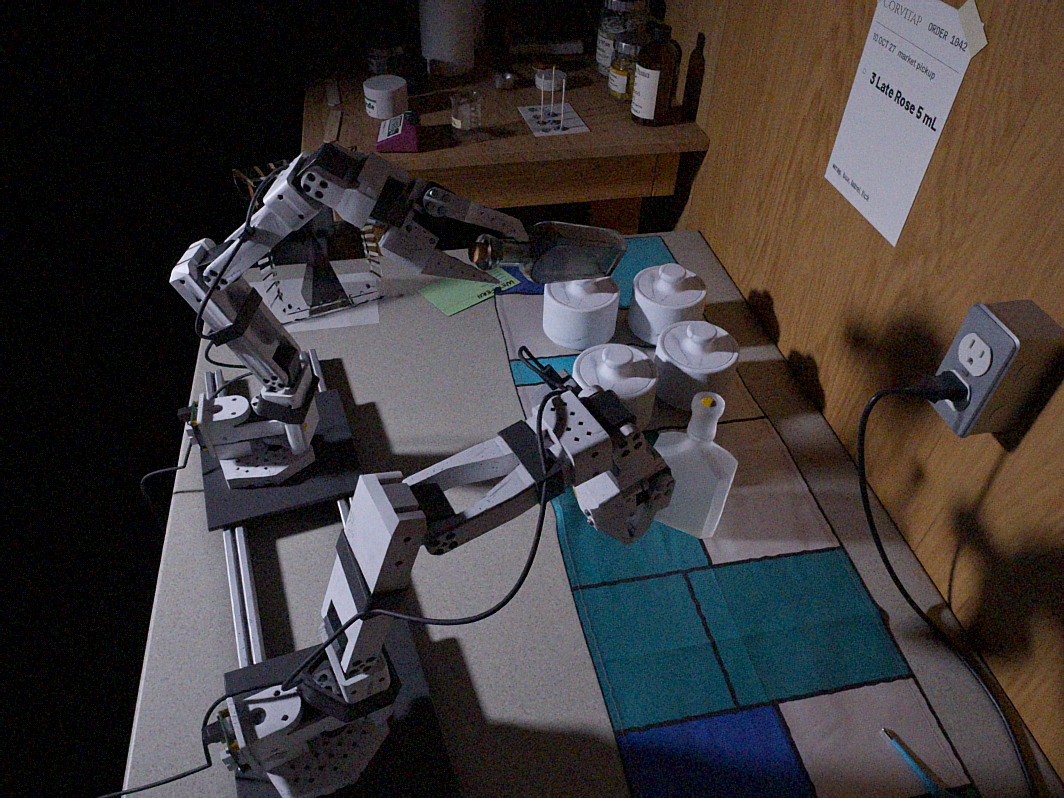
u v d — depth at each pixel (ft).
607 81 4.178
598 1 5.146
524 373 3.081
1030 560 1.995
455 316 3.350
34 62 10.842
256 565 2.395
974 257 2.072
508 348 3.193
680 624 2.272
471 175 3.673
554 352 3.180
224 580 2.352
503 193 3.774
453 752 1.987
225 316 2.109
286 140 8.330
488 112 3.840
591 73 4.260
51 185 9.210
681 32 3.847
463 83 4.115
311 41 4.570
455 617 2.278
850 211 2.619
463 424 2.868
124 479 5.841
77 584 5.152
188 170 9.526
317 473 2.564
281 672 2.047
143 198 8.998
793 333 3.110
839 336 2.781
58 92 11.327
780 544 2.491
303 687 1.746
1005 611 2.104
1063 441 1.848
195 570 2.375
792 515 2.579
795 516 2.576
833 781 1.944
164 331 7.170
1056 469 1.878
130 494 5.735
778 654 2.205
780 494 2.646
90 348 6.970
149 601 5.073
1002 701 2.108
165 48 12.732
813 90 2.747
